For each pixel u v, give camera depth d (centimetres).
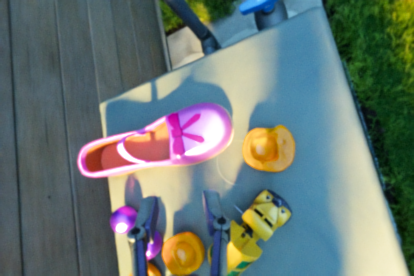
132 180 38.9
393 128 82.3
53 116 60.7
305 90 28.4
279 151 26.4
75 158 63.4
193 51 120.4
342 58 87.7
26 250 48.2
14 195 48.6
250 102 31.2
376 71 83.9
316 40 28.3
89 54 77.4
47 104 60.1
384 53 86.2
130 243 14.2
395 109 81.7
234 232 26.0
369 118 86.1
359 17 90.5
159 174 36.7
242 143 31.3
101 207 66.9
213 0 116.2
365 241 24.7
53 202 55.4
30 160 53.1
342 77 27.0
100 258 62.7
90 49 78.4
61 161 59.7
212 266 12.1
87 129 69.3
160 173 36.6
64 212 57.1
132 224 35.0
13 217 47.5
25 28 59.8
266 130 27.6
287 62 29.5
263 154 28.3
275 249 28.5
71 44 71.7
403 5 82.9
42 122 57.8
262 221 25.2
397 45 84.7
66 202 58.2
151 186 37.2
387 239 23.9
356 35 85.3
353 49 90.3
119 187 40.0
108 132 42.2
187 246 31.8
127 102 40.7
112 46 88.8
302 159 27.9
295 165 28.2
